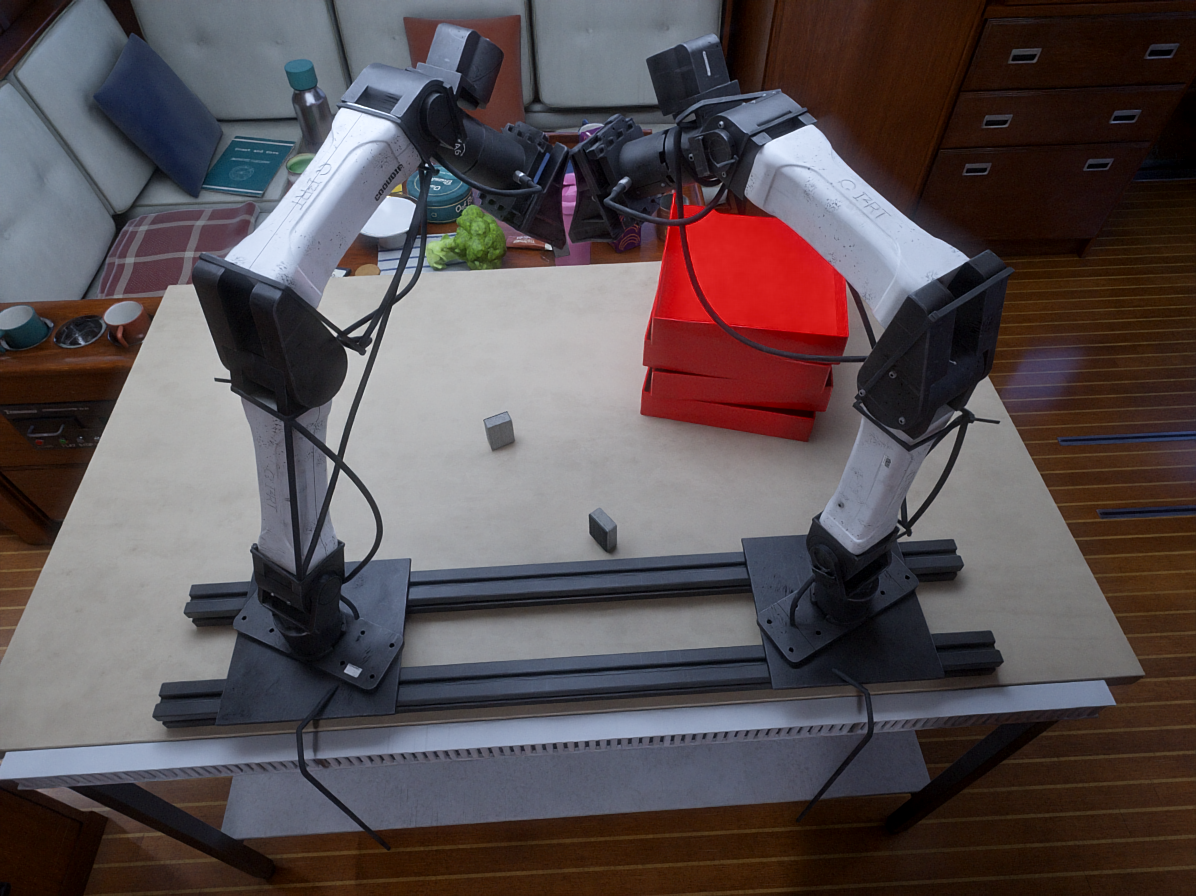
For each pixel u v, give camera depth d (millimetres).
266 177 2375
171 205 2342
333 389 677
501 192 723
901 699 887
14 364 1592
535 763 1494
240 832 1424
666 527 1034
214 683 864
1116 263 2776
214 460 1115
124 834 1632
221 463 1112
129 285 2023
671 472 1091
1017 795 1658
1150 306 2630
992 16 2087
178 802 1671
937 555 963
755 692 891
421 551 1015
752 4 2292
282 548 756
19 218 1808
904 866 1575
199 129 2345
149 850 1612
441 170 1789
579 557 1006
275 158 2430
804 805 1651
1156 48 2178
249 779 1482
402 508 1059
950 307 541
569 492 1072
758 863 1582
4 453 1807
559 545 1018
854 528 764
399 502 1065
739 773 1478
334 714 835
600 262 1675
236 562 1008
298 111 1772
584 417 1158
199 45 2398
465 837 1620
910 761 1488
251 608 905
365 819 1435
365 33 2389
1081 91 2275
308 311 613
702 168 672
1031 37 2138
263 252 605
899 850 1594
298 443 692
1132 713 1764
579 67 2481
